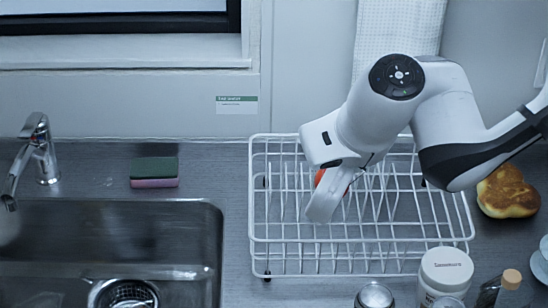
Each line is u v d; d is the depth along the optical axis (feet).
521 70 5.257
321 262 4.907
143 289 5.652
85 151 5.554
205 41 5.325
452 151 3.311
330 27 5.029
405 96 3.237
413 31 4.821
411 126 3.520
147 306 5.663
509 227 5.173
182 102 5.366
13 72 5.189
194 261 5.633
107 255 5.593
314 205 3.781
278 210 5.258
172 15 5.406
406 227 5.159
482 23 5.025
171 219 5.404
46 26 5.332
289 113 5.445
